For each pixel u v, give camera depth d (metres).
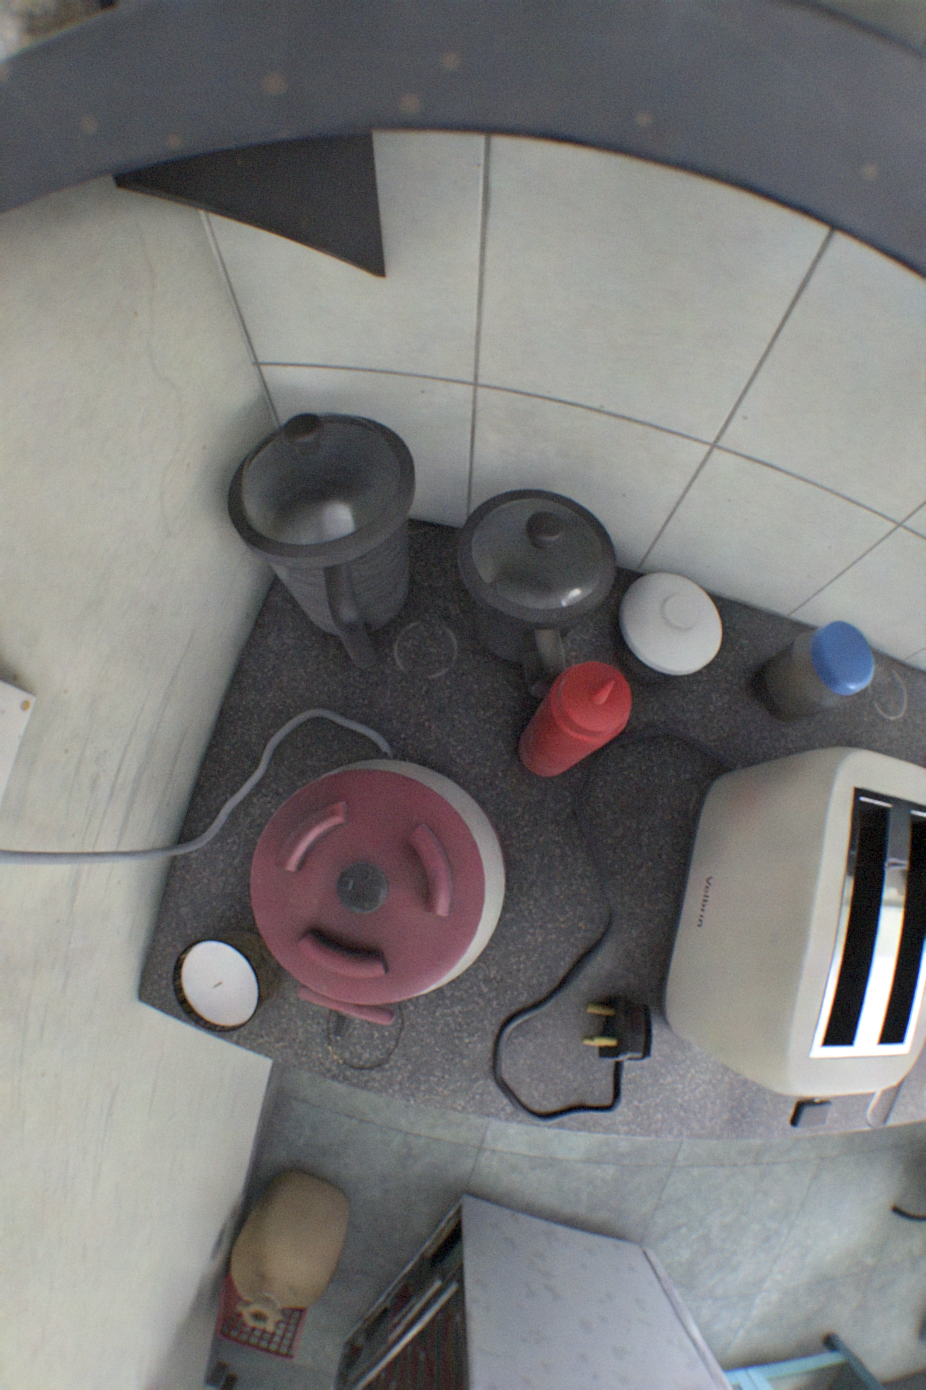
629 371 0.307
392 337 0.329
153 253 0.217
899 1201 0.813
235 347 0.343
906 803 0.268
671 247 0.209
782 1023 0.239
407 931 0.273
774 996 0.254
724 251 0.198
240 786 0.468
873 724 0.481
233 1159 0.787
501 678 0.498
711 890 0.376
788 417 0.290
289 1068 1.068
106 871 0.358
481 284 0.271
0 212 0.054
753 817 0.348
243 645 0.528
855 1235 0.795
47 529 0.234
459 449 0.436
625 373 0.310
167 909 0.432
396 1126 1.025
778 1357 0.642
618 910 0.426
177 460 0.332
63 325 0.185
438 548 0.542
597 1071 0.388
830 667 0.380
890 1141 0.903
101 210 0.163
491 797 0.465
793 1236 0.833
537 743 0.389
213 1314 0.690
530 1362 0.415
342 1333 0.781
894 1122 0.337
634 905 0.434
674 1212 0.912
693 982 0.353
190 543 0.383
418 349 0.336
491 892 0.312
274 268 0.278
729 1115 0.365
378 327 0.322
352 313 0.312
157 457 0.309
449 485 0.490
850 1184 0.871
